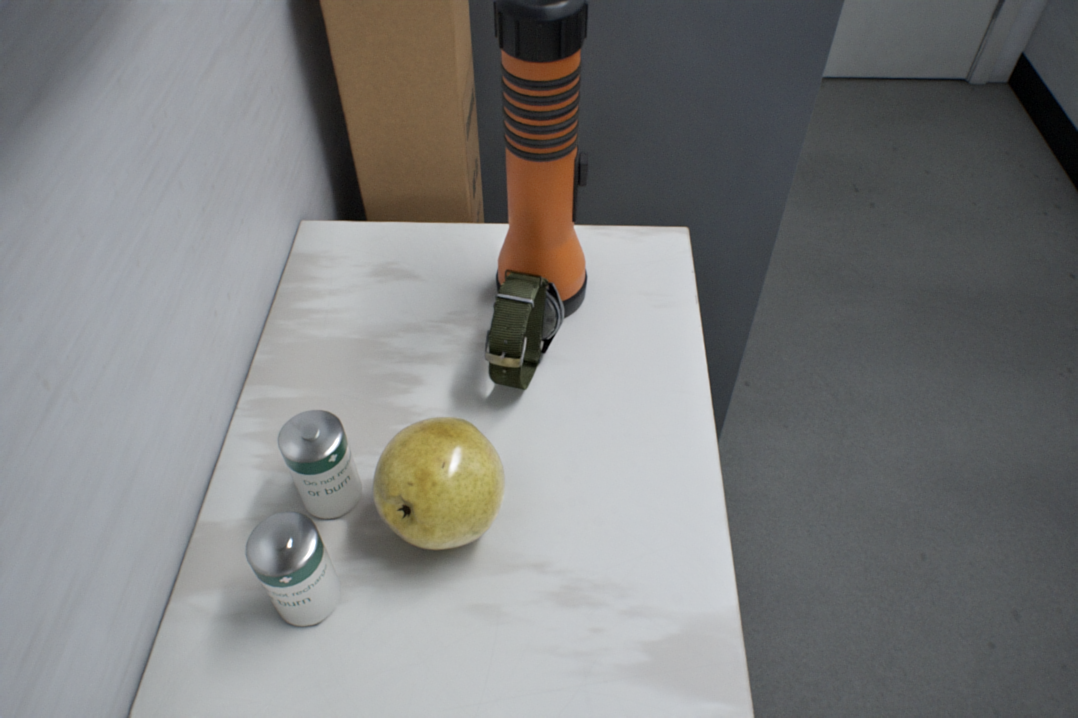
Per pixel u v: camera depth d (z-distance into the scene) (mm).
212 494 466
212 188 470
